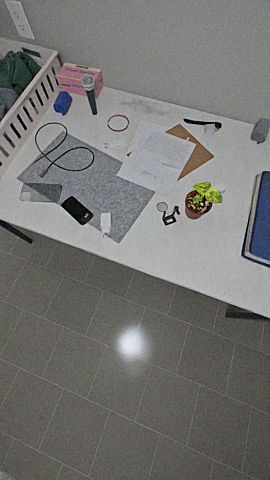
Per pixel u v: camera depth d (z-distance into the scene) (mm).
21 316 1397
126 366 1292
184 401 1229
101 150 851
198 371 1278
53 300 1429
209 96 857
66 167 821
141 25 725
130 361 1301
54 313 1401
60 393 1250
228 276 677
